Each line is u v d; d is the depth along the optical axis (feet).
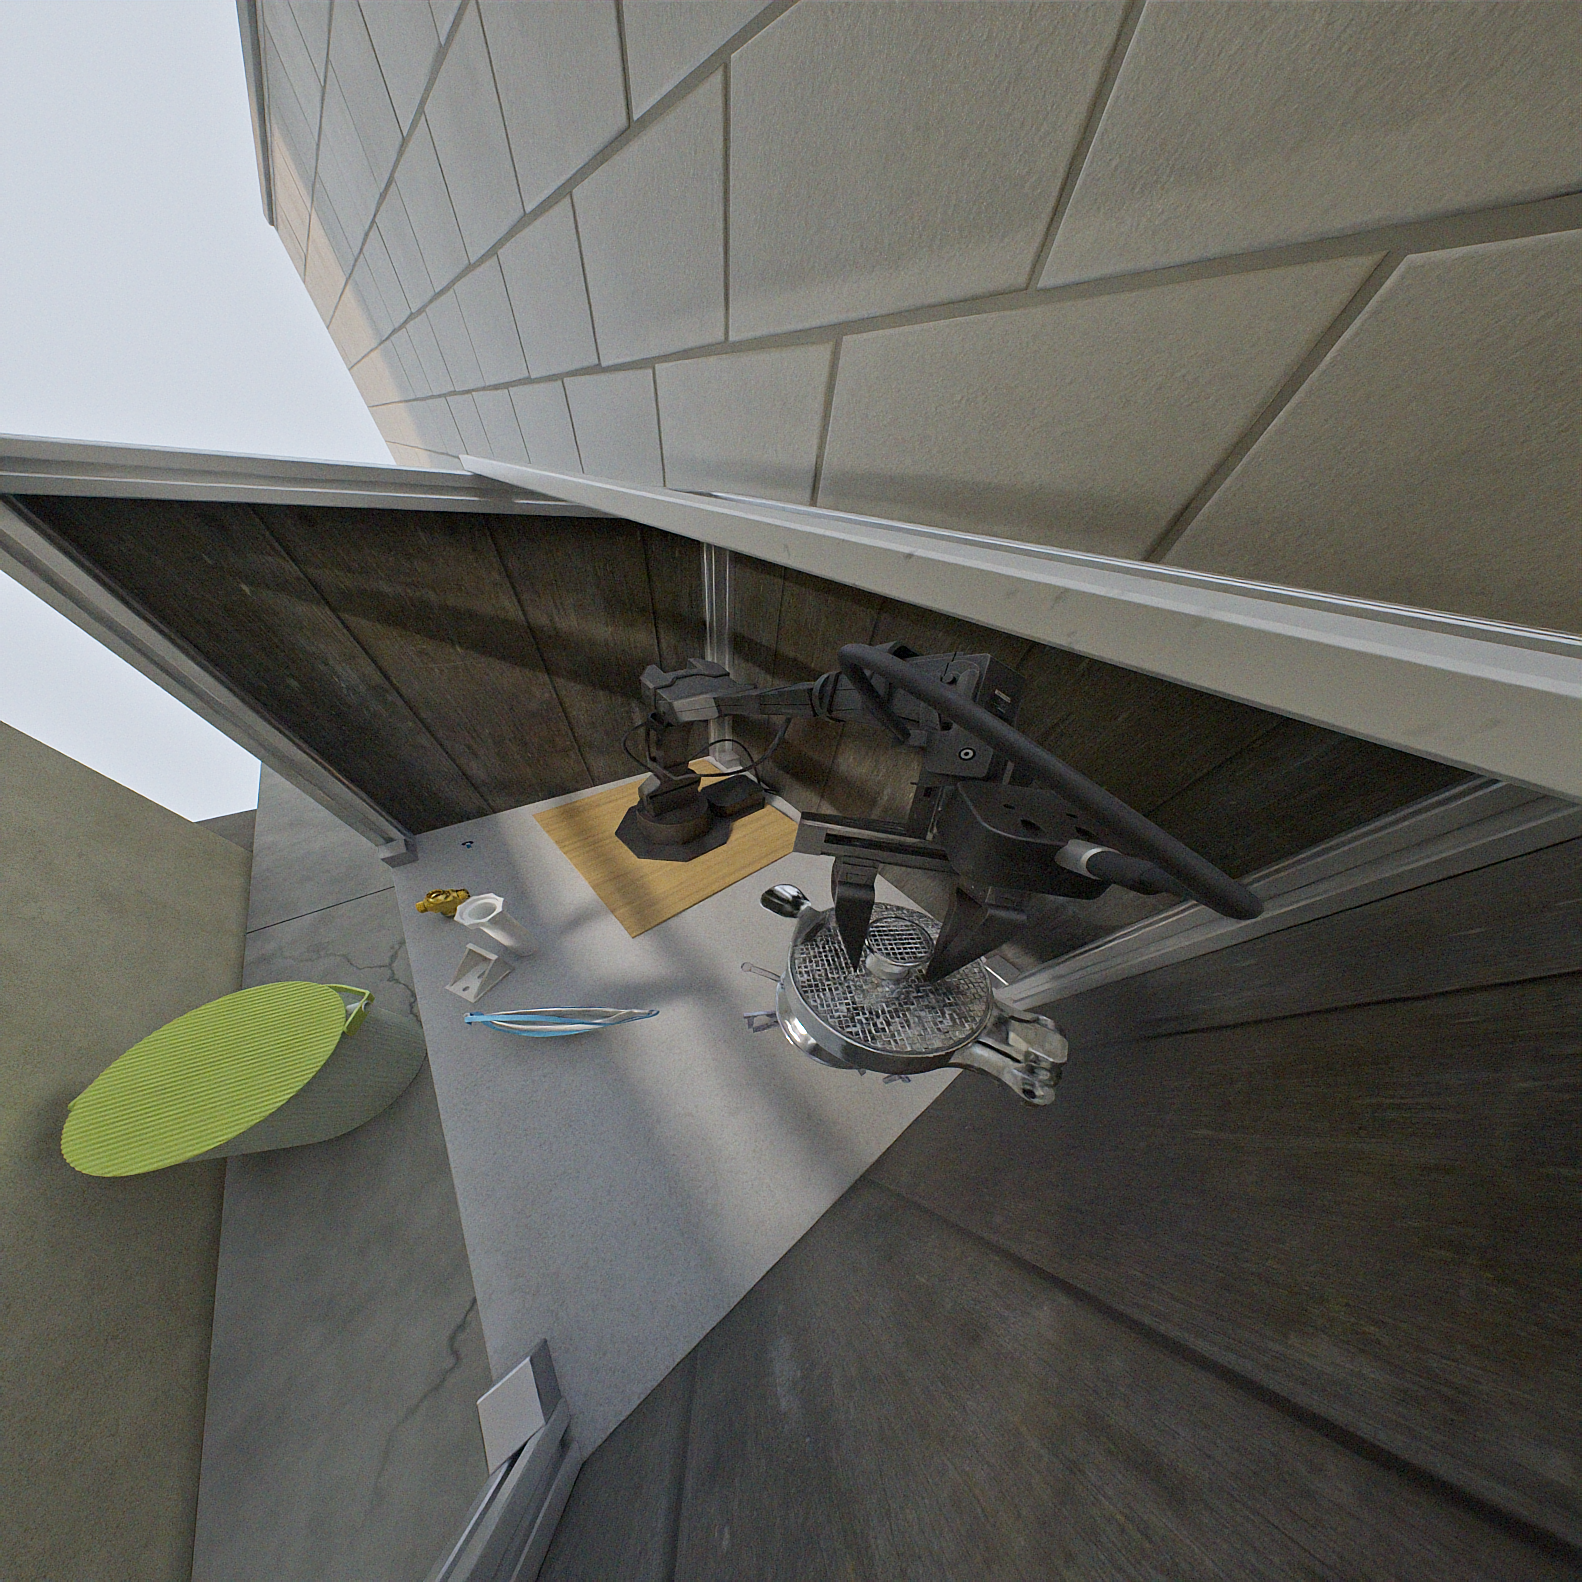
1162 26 0.792
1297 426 0.888
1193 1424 0.360
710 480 2.328
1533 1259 0.318
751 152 1.407
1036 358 1.133
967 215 1.103
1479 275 0.696
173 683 1.355
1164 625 0.259
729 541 0.540
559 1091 1.494
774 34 1.218
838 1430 0.585
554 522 1.683
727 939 2.038
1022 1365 0.498
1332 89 0.710
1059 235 1.003
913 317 1.299
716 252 1.669
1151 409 1.025
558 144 2.000
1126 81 0.846
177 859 3.838
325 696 1.692
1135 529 1.147
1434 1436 0.280
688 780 2.221
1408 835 0.779
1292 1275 0.405
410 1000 3.713
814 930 0.941
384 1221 2.661
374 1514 1.939
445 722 2.023
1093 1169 0.708
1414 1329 0.326
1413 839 0.777
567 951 1.915
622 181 1.836
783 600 1.971
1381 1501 0.272
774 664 2.270
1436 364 0.754
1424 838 0.767
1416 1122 0.452
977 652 1.372
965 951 0.722
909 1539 0.420
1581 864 0.605
